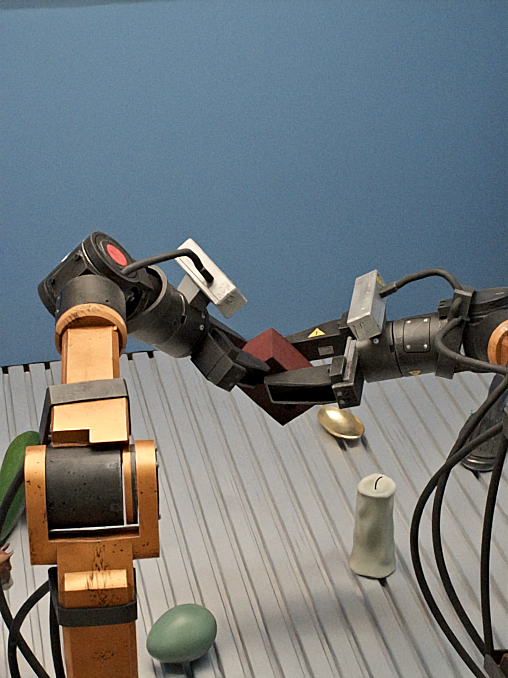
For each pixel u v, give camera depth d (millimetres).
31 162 1736
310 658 1378
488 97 1840
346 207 1878
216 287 1156
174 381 1852
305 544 1541
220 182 1813
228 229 1852
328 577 1503
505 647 1395
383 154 1848
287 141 1804
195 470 1667
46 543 896
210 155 1789
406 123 1832
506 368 1074
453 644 1163
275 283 1915
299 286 1927
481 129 1863
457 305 1207
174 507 1616
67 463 897
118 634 913
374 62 1774
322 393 1257
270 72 1748
